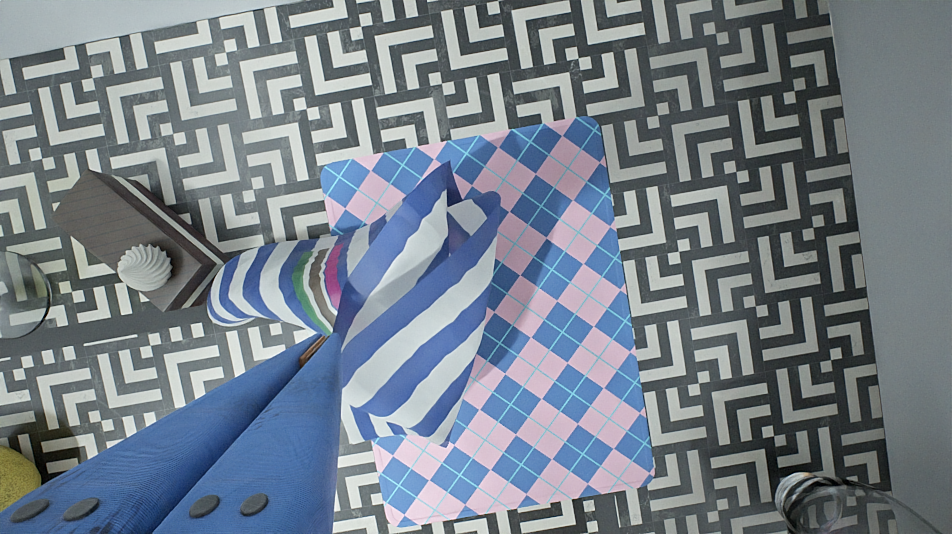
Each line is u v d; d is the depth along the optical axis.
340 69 0.309
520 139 0.308
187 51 0.309
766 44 0.306
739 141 0.310
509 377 0.318
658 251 0.315
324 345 0.138
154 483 0.069
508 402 0.319
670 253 0.315
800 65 0.307
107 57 0.309
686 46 0.307
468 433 0.320
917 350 0.285
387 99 0.310
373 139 0.311
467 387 0.318
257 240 0.316
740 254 0.314
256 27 0.308
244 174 0.313
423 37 0.307
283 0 0.302
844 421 0.321
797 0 0.304
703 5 0.305
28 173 0.314
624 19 0.306
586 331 0.316
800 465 0.322
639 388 0.318
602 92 0.309
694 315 0.317
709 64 0.307
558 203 0.311
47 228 0.316
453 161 0.310
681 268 0.315
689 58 0.307
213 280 0.305
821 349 0.318
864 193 0.303
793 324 0.317
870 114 0.289
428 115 0.310
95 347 0.321
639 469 0.321
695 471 0.323
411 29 0.307
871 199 0.299
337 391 0.112
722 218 0.313
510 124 0.310
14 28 0.281
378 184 0.311
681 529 0.326
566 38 0.307
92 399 0.323
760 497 0.324
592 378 0.317
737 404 0.320
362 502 0.326
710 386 0.320
